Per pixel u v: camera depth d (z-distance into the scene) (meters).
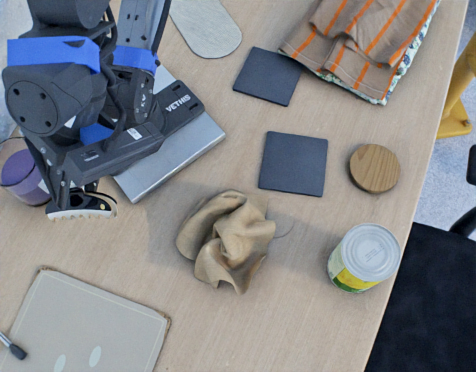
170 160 0.648
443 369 0.793
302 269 0.599
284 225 0.624
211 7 0.783
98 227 0.627
